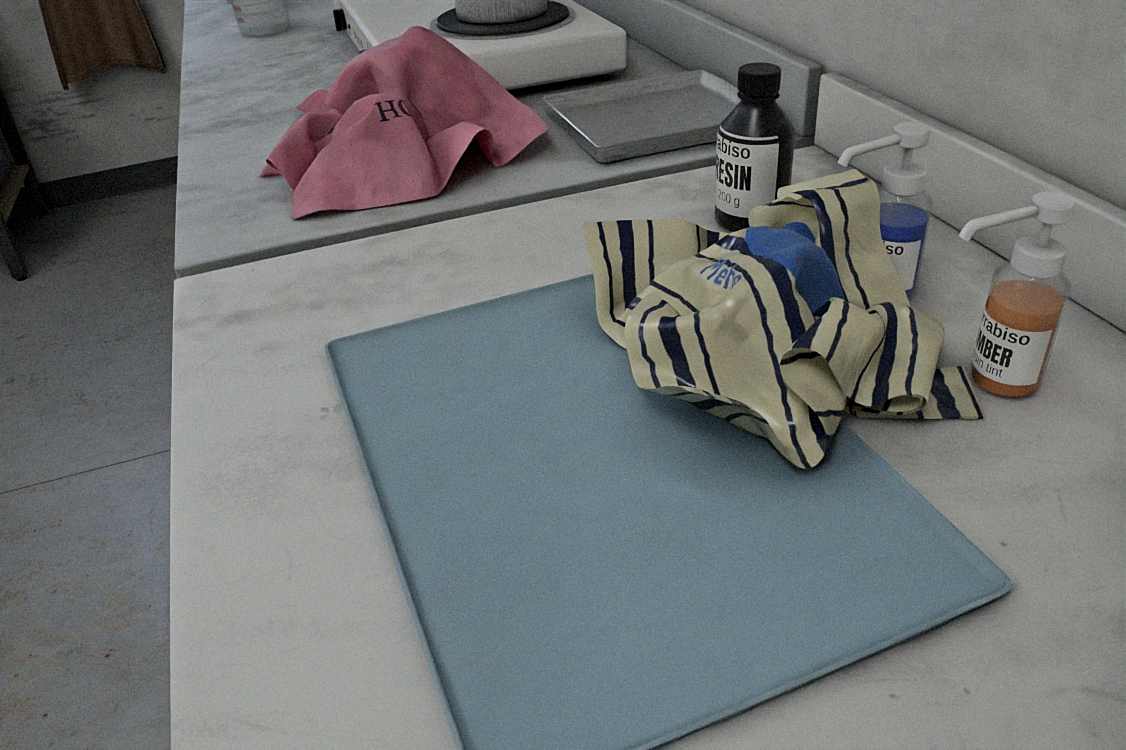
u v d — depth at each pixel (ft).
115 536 5.723
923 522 1.432
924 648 1.250
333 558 1.463
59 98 9.725
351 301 2.154
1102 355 1.797
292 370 1.924
